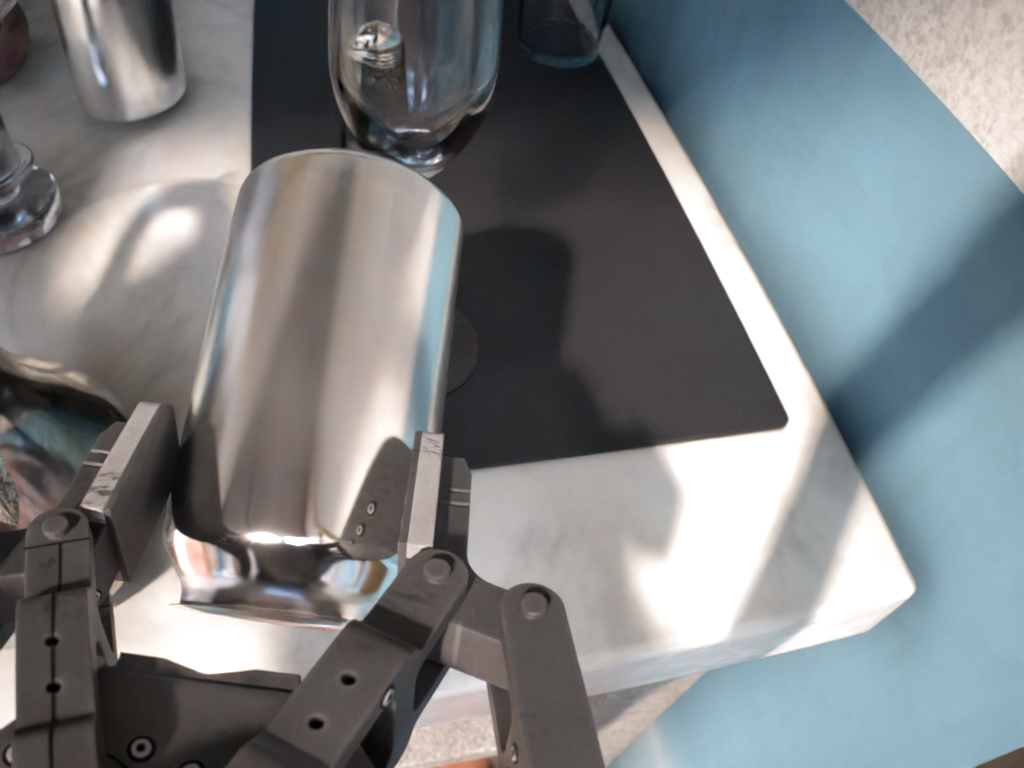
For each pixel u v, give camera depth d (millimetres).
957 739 311
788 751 454
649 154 473
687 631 295
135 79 416
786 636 316
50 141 430
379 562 175
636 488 331
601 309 389
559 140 471
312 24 528
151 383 336
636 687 498
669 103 525
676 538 319
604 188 447
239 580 167
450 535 162
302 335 181
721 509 330
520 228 418
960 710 309
